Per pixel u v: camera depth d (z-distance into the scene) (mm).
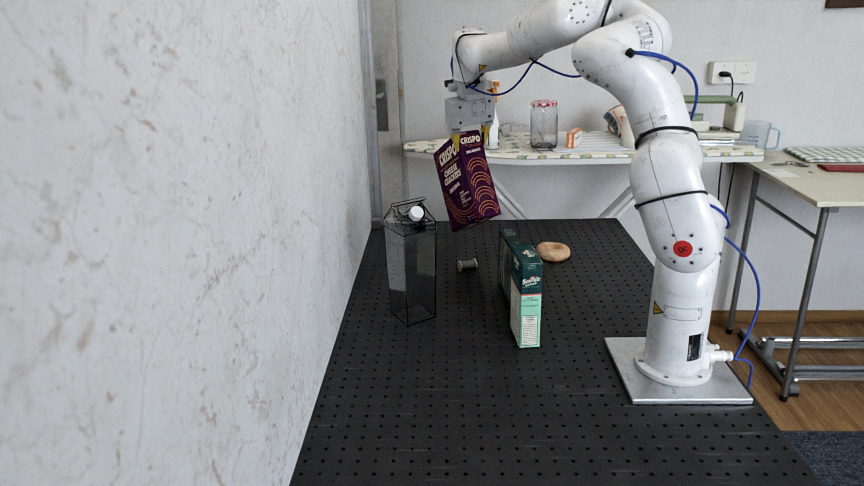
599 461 856
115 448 404
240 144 657
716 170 2341
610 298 1309
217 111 593
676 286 954
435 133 2343
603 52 888
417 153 2023
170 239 489
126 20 427
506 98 2281
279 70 815
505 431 920
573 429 920
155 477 458
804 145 2290
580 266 1466
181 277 508
